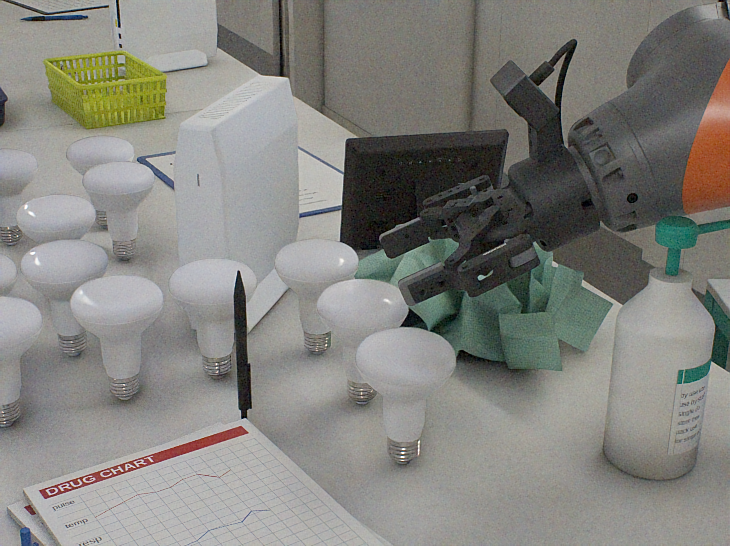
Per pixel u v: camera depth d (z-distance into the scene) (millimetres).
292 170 1219
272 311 1196
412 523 864
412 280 878
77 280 1039
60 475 919
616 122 878
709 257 3044
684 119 860
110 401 1026
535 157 895
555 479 919
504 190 939
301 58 5312
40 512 854
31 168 1308
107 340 988
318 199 1491
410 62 4586
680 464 914
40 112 1864
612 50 3347
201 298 994
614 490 906
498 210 897
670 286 872
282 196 1199
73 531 833
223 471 904
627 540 848
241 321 954
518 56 3799
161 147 1701
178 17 2091
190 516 850
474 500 892
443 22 3989
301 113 1872
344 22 5092
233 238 1086
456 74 4059
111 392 1020
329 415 1006
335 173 1586
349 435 976
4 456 944
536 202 883
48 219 1146
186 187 1065
